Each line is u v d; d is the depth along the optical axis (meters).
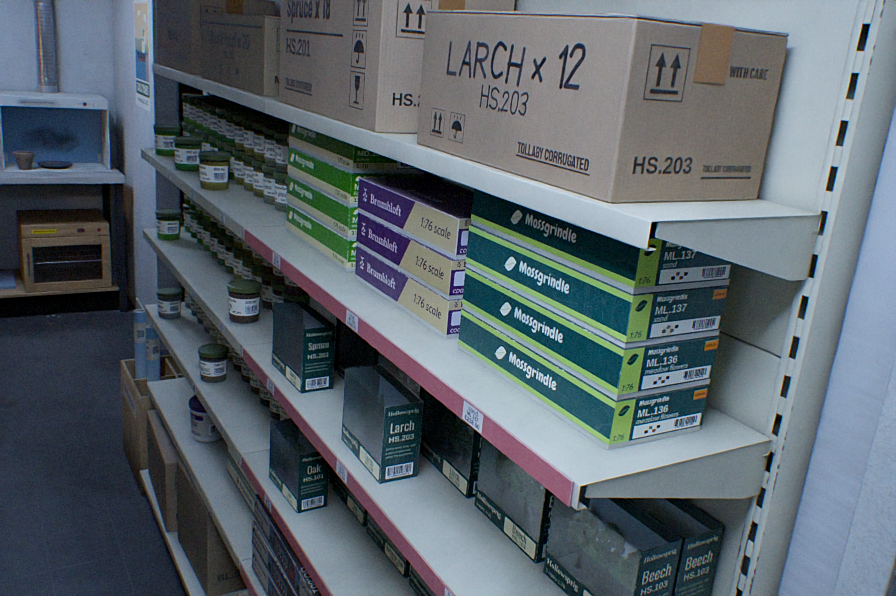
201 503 2.434
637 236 0.815
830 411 1.008
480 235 1.137
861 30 0.873
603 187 0.875
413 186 1.426
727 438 1.001
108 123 5.013
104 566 2.798
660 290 0.906
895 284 0.925
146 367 3.403
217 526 2.252
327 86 1.488
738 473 0.997
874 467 0.949
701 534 1.052
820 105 0.924
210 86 2.132
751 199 0.980
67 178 4.788
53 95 4.949
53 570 2.755
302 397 1.670
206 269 2.473
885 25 0.860
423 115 1.201
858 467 0.981
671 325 0.930
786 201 0.972
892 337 0.933
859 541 0.972
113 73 5.309
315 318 1.715
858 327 0.968
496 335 1.123
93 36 5.189
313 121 1.534
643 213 0.834
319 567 1.598
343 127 1.417
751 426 1.041
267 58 1.812
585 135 0.894
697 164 0.917
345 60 1.408
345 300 1.390
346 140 1.410
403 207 1.335
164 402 2.902
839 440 1.000
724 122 0.918
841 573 0.996
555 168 0.944
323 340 1.677
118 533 2.982
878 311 0.945
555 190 0.926
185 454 2.568
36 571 2.743
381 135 1.296
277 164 1.991
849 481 0.993
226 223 1.942
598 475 0.884
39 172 4.845
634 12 1.163
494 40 1.030
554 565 1.154
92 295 5.456
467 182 1.082
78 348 4.581
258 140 2.113
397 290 1.374
